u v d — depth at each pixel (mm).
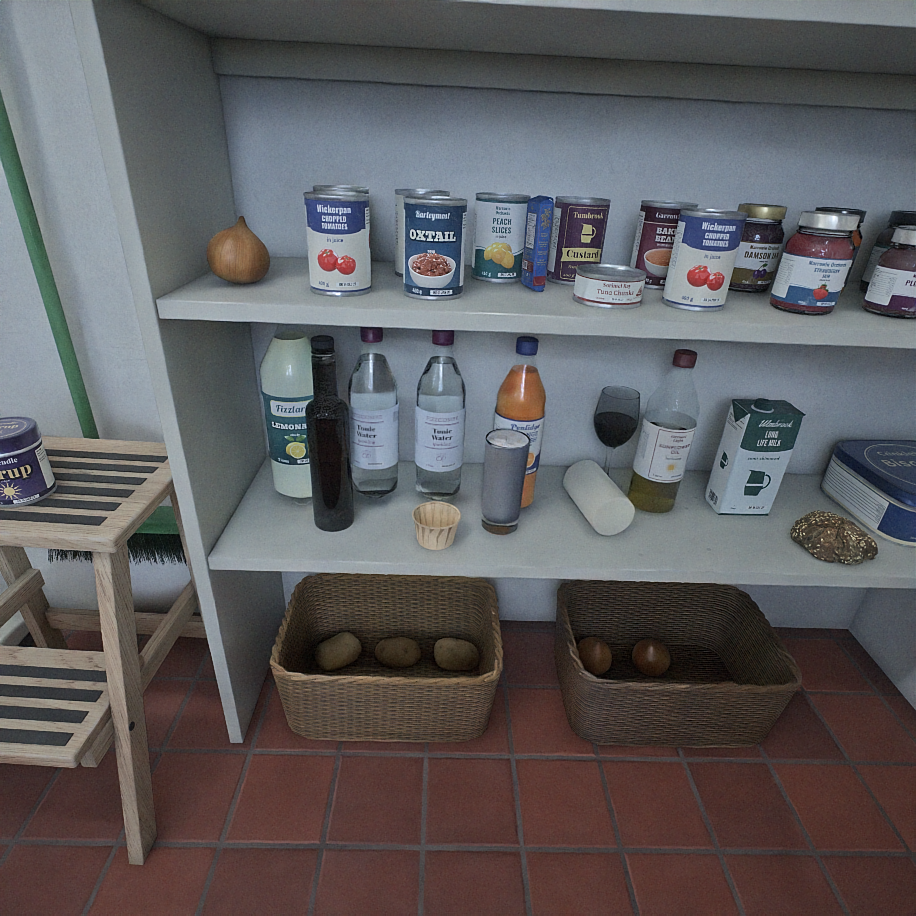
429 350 992
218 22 665
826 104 806
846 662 1224
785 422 888
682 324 661
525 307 684
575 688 990
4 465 695
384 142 842
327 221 650
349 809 908
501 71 784
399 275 813
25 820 873
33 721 731
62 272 925
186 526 782
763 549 888
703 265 679
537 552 857
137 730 789
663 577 839
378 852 855
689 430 885
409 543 863
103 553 702
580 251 787
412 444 1078
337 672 1132
